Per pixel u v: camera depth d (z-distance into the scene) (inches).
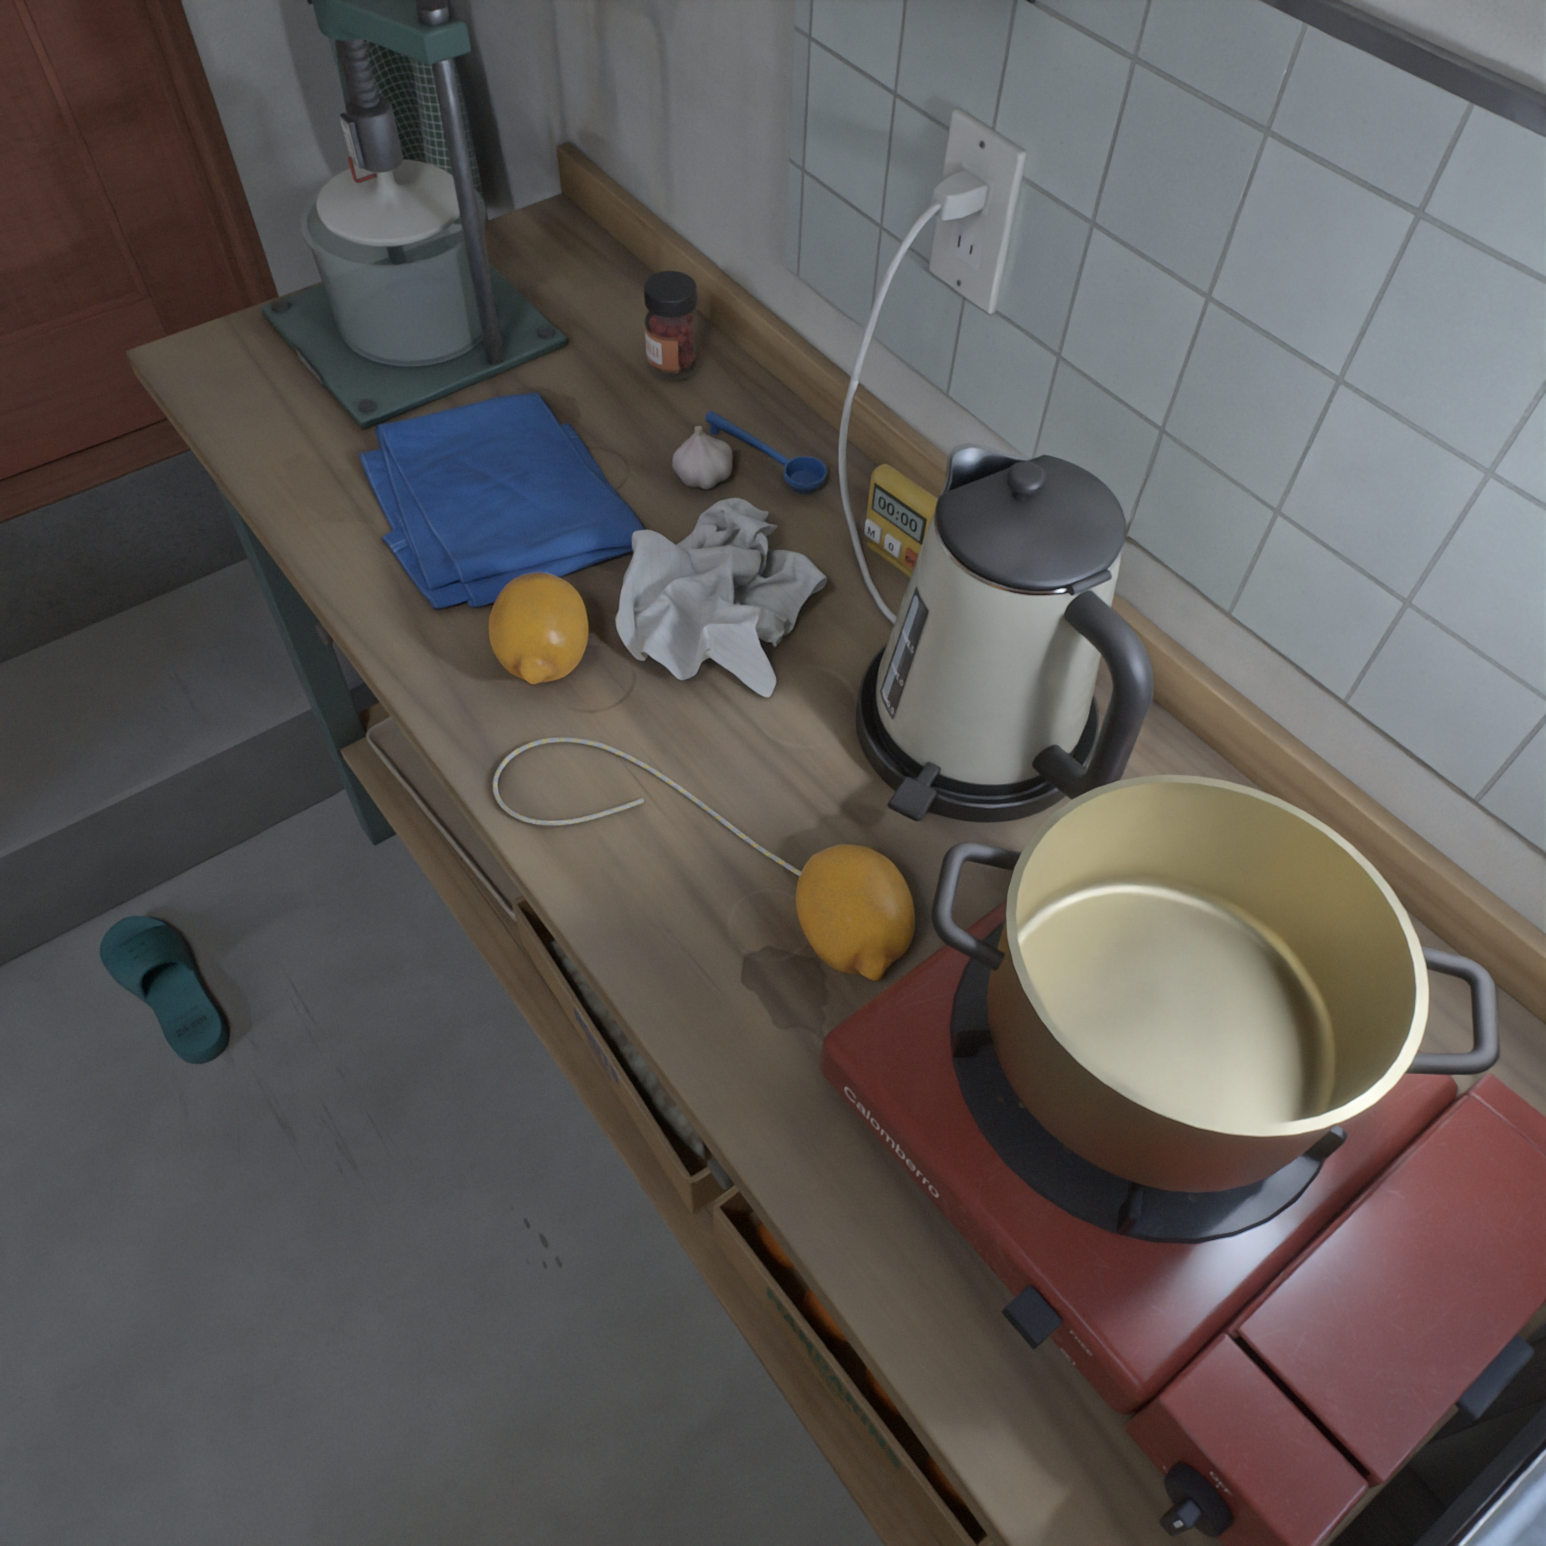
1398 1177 27.56
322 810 75.31
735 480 45.45
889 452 44.92
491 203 64.06
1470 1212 27.17
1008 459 33.55
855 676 40.28
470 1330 58.90
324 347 48.83
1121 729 31.51
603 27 48.45
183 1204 62.13
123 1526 54.58
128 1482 55.49
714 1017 33.50
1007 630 31.89
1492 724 31.13
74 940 70.28
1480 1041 25.13
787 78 41.21
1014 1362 28.78
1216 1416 25.05
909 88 36.73
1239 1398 25.23
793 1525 54.61
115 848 68.34
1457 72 24.91
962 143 35.61
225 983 68.84
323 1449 56.16
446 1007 68.10
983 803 36.47
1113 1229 27.82
